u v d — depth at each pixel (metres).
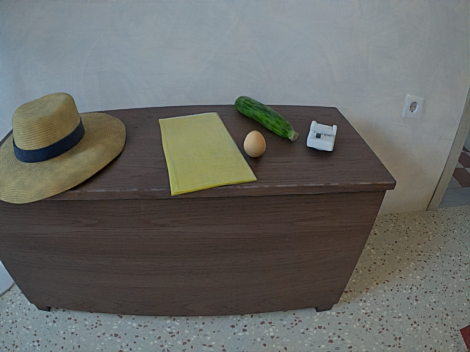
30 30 0.673
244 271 0.694
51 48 0.724
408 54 0.837
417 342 0.745
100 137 0.638
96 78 0.807
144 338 0.775
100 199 0.540
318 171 0.585
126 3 0.692
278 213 0.598
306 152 0.641
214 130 0.699
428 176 1.151
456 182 1.473
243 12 0.747
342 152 0.649
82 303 0.742
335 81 0.887
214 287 0.722
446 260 1.014
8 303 0.773
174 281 0.697
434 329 0.773
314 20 0.771
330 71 0.867
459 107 0.962
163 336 0.788
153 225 0.588
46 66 0.753
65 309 0.811
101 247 0.613
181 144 0.644
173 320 0.835
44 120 0.517
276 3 0.737
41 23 0.670
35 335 0.707
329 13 0.759
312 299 0.804
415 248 1.078
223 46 0.801
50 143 0.539
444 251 1.055
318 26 0.782
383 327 0.808
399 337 0.771
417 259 1.031
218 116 0.763
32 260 0.629
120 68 0.801
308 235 0.644
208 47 0.798
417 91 0.918
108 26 0.722
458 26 0.765
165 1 0.706
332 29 0.789
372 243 1.108
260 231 0.622
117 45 0.760
